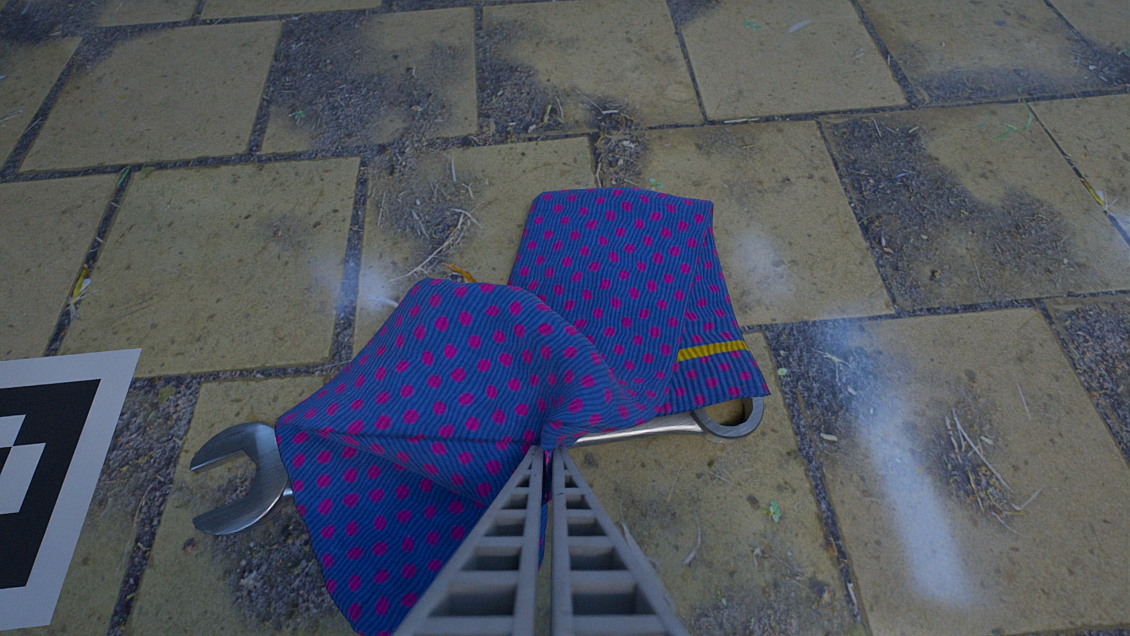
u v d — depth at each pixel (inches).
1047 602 6.33
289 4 12.28
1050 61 11.18
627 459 7.17
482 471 6.18
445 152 9.96
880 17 11.95
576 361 5.98
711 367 7.21
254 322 8.22
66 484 7.03
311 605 6.34
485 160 9.86
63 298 8.44
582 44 11.52
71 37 11.71
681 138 10.12
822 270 8.64
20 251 8.89
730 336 7.80
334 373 7.80
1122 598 6.35
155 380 7.75
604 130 10.23
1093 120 10.31
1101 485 6.98
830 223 9.11
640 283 7.97
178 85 10.92
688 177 9.64
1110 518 6.78
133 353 7.96
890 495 6.93
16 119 10.44
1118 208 9.25
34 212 9.30
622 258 8.05
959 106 10.52
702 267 8.53
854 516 6.81
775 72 11.04
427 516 6.62
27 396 7.63
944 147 9.98
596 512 4.36
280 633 6.21
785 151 9.94
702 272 8.48
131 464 7.16
